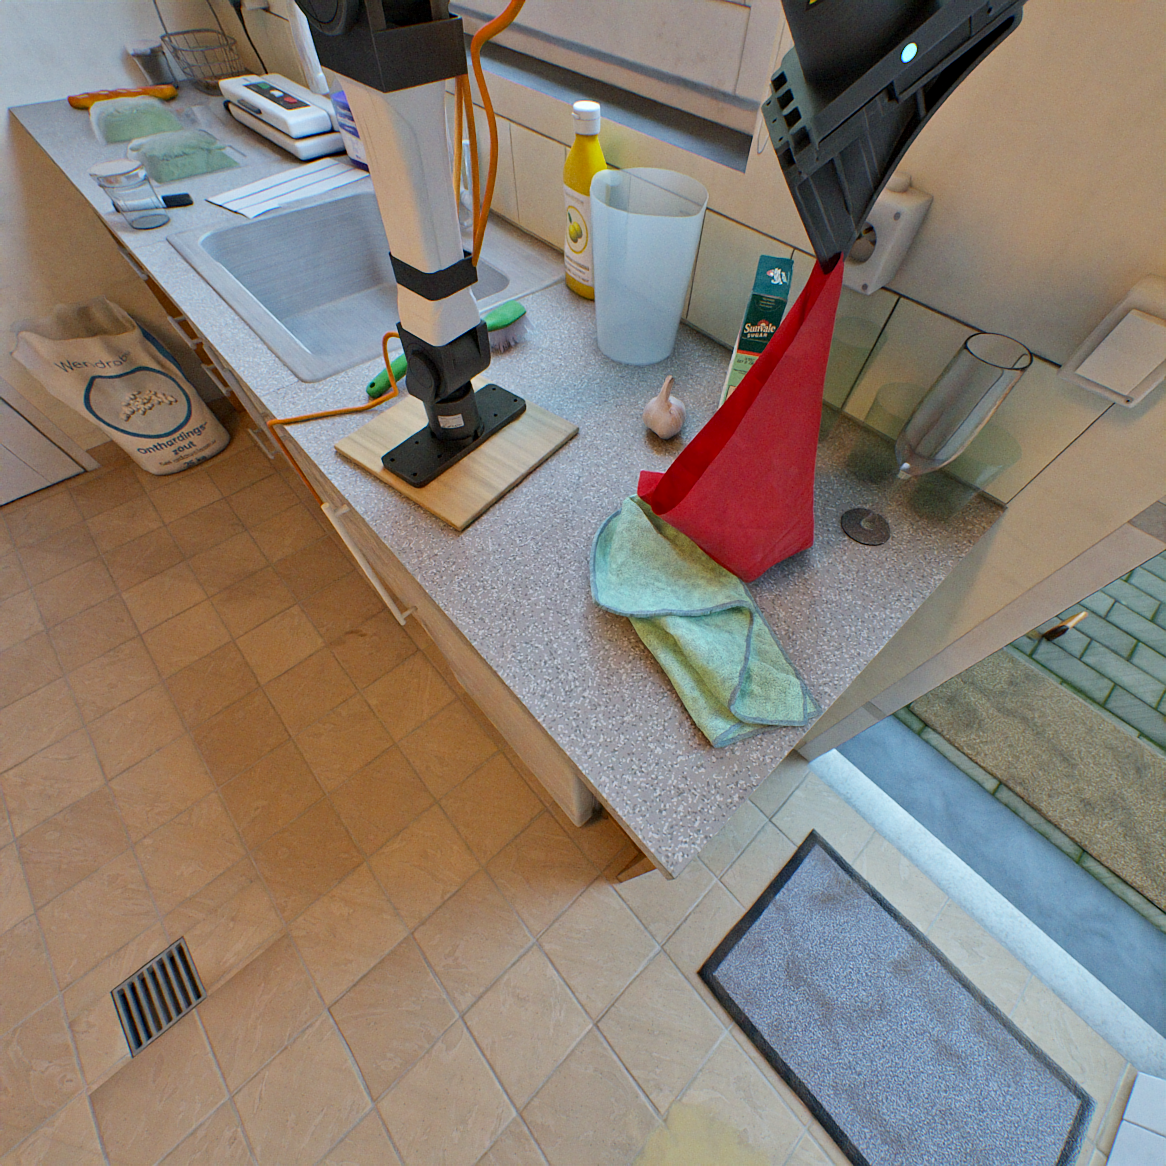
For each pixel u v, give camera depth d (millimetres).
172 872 1151
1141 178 391
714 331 761
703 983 1069
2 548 1620
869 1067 1000
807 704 453
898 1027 1034
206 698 1372
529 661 473
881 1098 976
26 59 1200
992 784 1308
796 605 515
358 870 1163
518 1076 982
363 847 1189
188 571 1592
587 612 503
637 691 460
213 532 1679
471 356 509
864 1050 1013
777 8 565
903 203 473
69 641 1452
